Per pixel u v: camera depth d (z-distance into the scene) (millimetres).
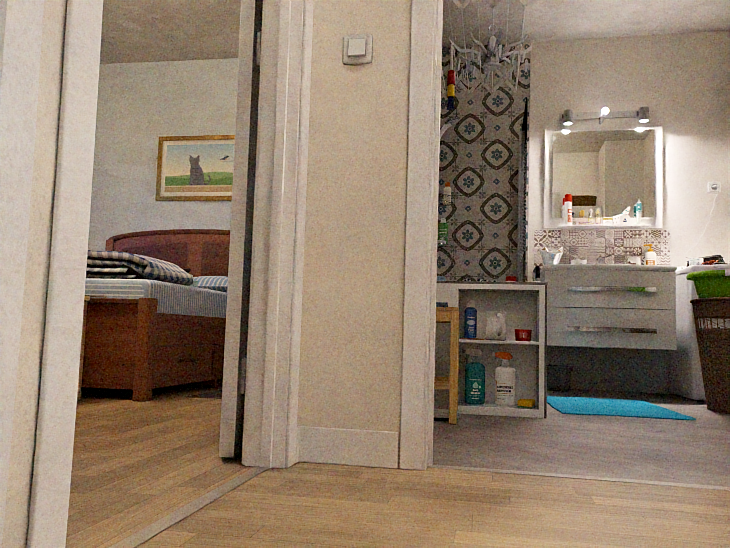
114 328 3044
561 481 1567
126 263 3226
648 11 4371
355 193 1739
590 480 1591
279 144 1673
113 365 3028
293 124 1683
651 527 1208
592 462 1828
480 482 1524
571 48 4801
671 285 4085
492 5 3108
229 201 5197
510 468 1700
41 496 727
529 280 4707
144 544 1021
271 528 1119
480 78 4201
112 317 3051
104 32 4931
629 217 4521
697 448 2149
